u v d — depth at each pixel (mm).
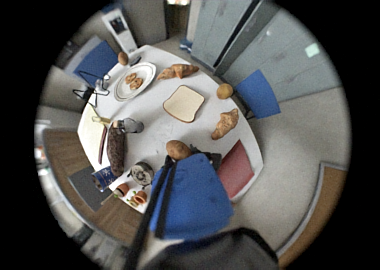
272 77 279
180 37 669
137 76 146
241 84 328
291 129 206
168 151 158
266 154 370
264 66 258
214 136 195
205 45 450
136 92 150
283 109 328
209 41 358
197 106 192
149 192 190
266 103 282
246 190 304
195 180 64
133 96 146
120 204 398
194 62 867
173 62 172
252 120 818
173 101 178
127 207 455
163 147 194
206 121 214
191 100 188
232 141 238
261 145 470
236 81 779
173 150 152
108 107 132
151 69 148
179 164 98
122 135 141
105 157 140
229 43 304
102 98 112
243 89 349
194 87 199
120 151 133
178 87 177
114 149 112
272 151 327
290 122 225
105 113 130
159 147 192
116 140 119
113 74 107
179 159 154
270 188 187
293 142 168
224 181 240
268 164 306
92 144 107
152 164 190
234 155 236
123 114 156
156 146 190
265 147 415
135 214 454
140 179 151
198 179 64
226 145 234
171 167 95
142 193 169
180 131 201
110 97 128
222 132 188
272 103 241
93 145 110
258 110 379
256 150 281
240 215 202
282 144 259
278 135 326
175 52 756
